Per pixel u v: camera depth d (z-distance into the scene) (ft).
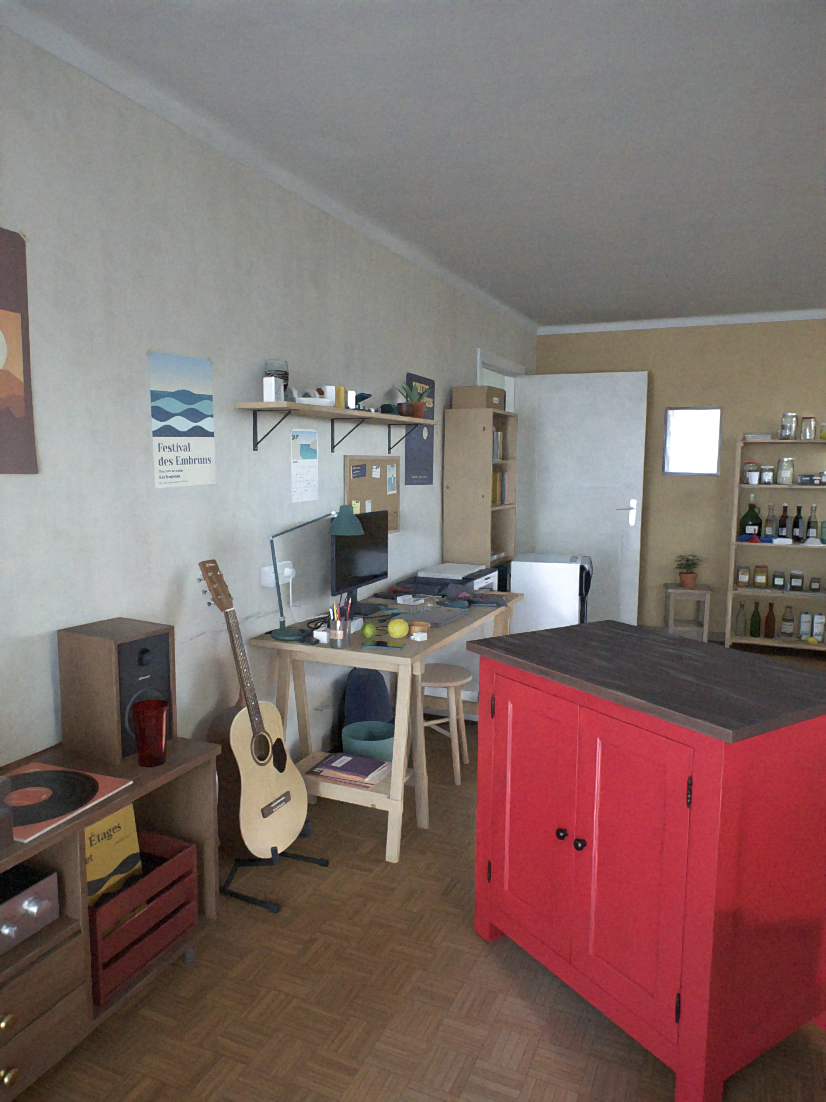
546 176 9.802
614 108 7.894
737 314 18.778
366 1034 6.189
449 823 9.786
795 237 12.373
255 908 7.906
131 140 7.363
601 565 19.323
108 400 7.284
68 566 6.966
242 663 8.249
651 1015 5.712
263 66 7.105
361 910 7.886
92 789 5.918
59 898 5.669
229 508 9.062
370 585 12.563
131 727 6.556
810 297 16.869
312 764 9.721
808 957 6.031
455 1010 6.466
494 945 7.336
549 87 7.460
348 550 10.556
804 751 5.674
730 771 5.123
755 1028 5.648
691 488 19.739
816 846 5.915
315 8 6.182
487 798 7.262
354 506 11.790
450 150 9.002
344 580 10.491
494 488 15.804
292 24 6.413
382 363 12.506
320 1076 5.764
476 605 11.502
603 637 7.456
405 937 7.447
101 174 7.057
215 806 6.962
